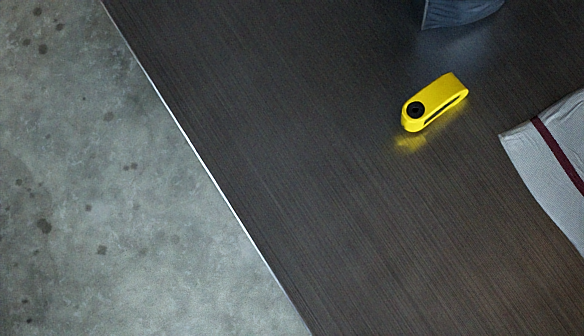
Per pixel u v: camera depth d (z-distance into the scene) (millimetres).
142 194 2007
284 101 1065
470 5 919
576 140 968
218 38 1100
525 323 957
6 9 2173
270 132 1064
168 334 1944
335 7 1065
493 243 977
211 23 1105
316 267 1026
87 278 2014
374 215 1017
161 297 1960
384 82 1036
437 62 1022
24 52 2142
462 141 1002
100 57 2085
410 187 1010
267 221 1050
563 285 952
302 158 1049
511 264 969
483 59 1009
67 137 2078
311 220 1036
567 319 946
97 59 2086
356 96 1042
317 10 1070
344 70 1051
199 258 1949
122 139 2040
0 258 2081
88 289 2010
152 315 1960
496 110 997
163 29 1122
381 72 1038
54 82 2108
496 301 968
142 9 1134
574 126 971
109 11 1146
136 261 1988
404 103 965
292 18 1077
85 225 2034
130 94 2050
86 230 2032
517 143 984
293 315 1876
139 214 2002
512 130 988
